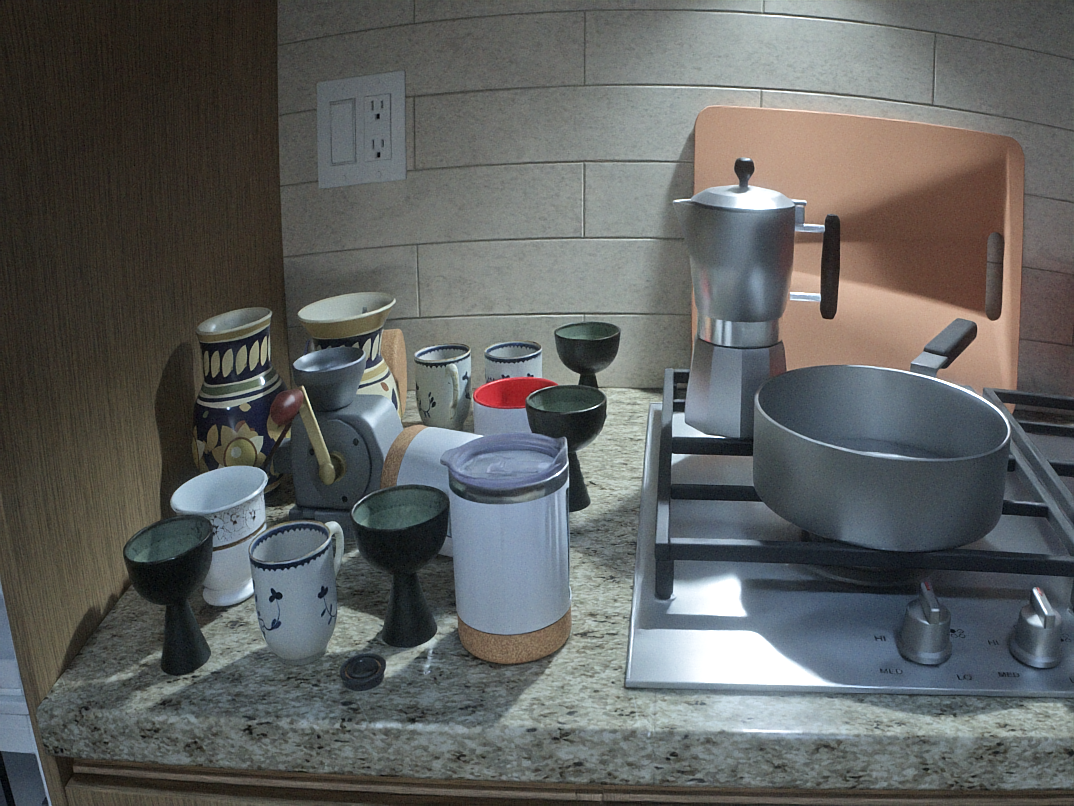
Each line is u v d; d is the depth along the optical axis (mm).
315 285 1170
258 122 1025
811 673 716
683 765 675
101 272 726
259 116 1025
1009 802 729
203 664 718
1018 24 1031
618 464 1030
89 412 733
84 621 747
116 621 771
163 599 673
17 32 561
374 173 1111
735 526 906
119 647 738
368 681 692
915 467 740
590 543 883
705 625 766
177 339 891
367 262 1161
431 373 1058
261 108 1027
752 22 1047
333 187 1117
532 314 1193
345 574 835
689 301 1185
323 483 870
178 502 766
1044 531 925
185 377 918
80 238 683
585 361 1085
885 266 1132
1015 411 1226
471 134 1101
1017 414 1217
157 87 773
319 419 852
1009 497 986
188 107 844
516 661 723
